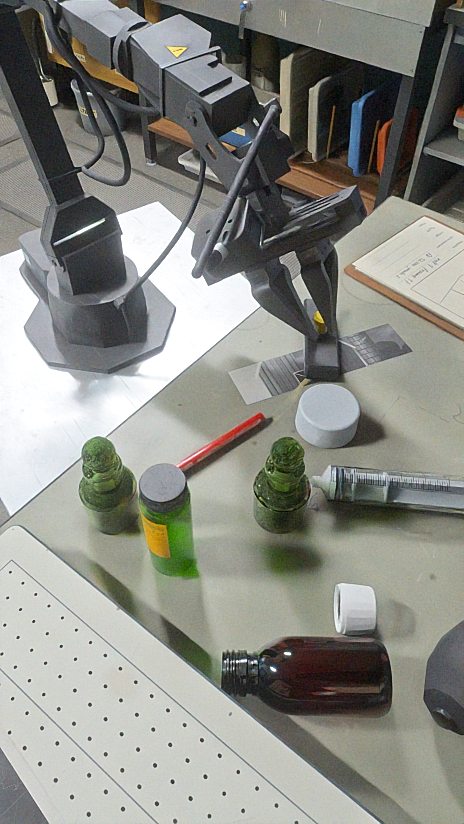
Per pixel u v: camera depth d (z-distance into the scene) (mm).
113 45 495
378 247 688
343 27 1703
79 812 314
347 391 519
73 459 718
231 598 426
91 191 2450
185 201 2407
